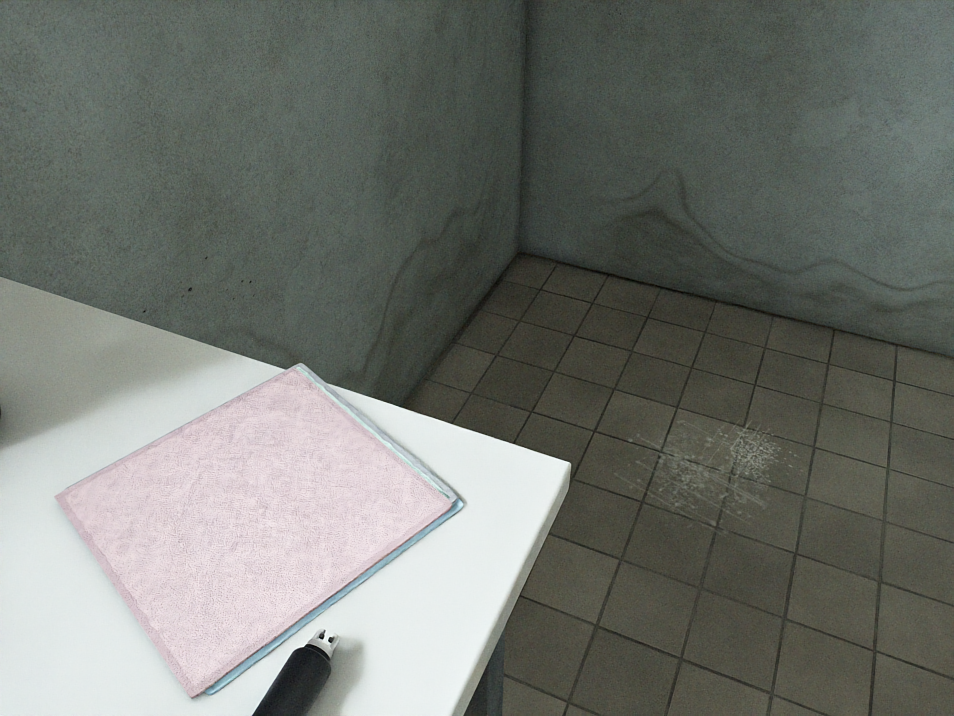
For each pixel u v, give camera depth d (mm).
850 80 1652
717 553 1499
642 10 1740
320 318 1358
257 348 1208
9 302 691
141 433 571
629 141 1940
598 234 2142
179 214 975
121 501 515
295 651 420
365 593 471
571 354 1942
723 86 1767
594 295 2127
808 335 1997
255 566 478
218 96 982
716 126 1828
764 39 1673
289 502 515
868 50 1604
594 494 1608
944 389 1845
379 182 1420
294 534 495
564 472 543
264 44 1034
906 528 1545
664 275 2133
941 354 1986
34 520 512
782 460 1677
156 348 643
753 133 1803
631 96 1869
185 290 1023
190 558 482
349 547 488
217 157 1010
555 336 1995
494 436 1732
